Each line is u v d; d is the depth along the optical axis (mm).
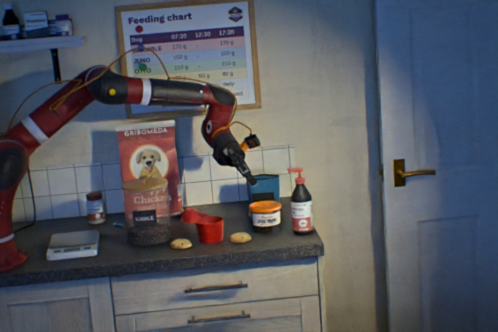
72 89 3032
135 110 3339
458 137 3332
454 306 3473
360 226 3518
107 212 3415
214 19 3292
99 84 2917
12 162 2831
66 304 2888
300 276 2925
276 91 3377
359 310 3592
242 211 3301
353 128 3432
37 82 3297
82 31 3271
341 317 3592
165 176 3255
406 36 3227
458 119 3317
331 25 3341
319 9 3325
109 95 2921
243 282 2913
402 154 3318
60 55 3283
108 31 3279
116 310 2898
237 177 3428
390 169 3325
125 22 3268
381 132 3300
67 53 3284
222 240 2978
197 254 2856
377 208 3508
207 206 3405
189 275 2893
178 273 2889
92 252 2910
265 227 3021
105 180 3388
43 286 2861
